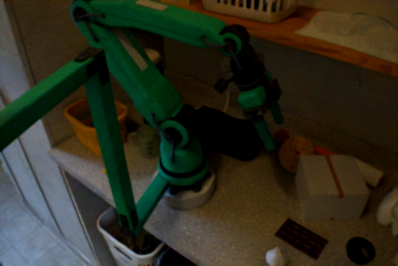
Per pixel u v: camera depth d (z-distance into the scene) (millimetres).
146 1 675
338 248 787
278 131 1098
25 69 948
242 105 659
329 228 836
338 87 993
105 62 511
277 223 857
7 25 873
